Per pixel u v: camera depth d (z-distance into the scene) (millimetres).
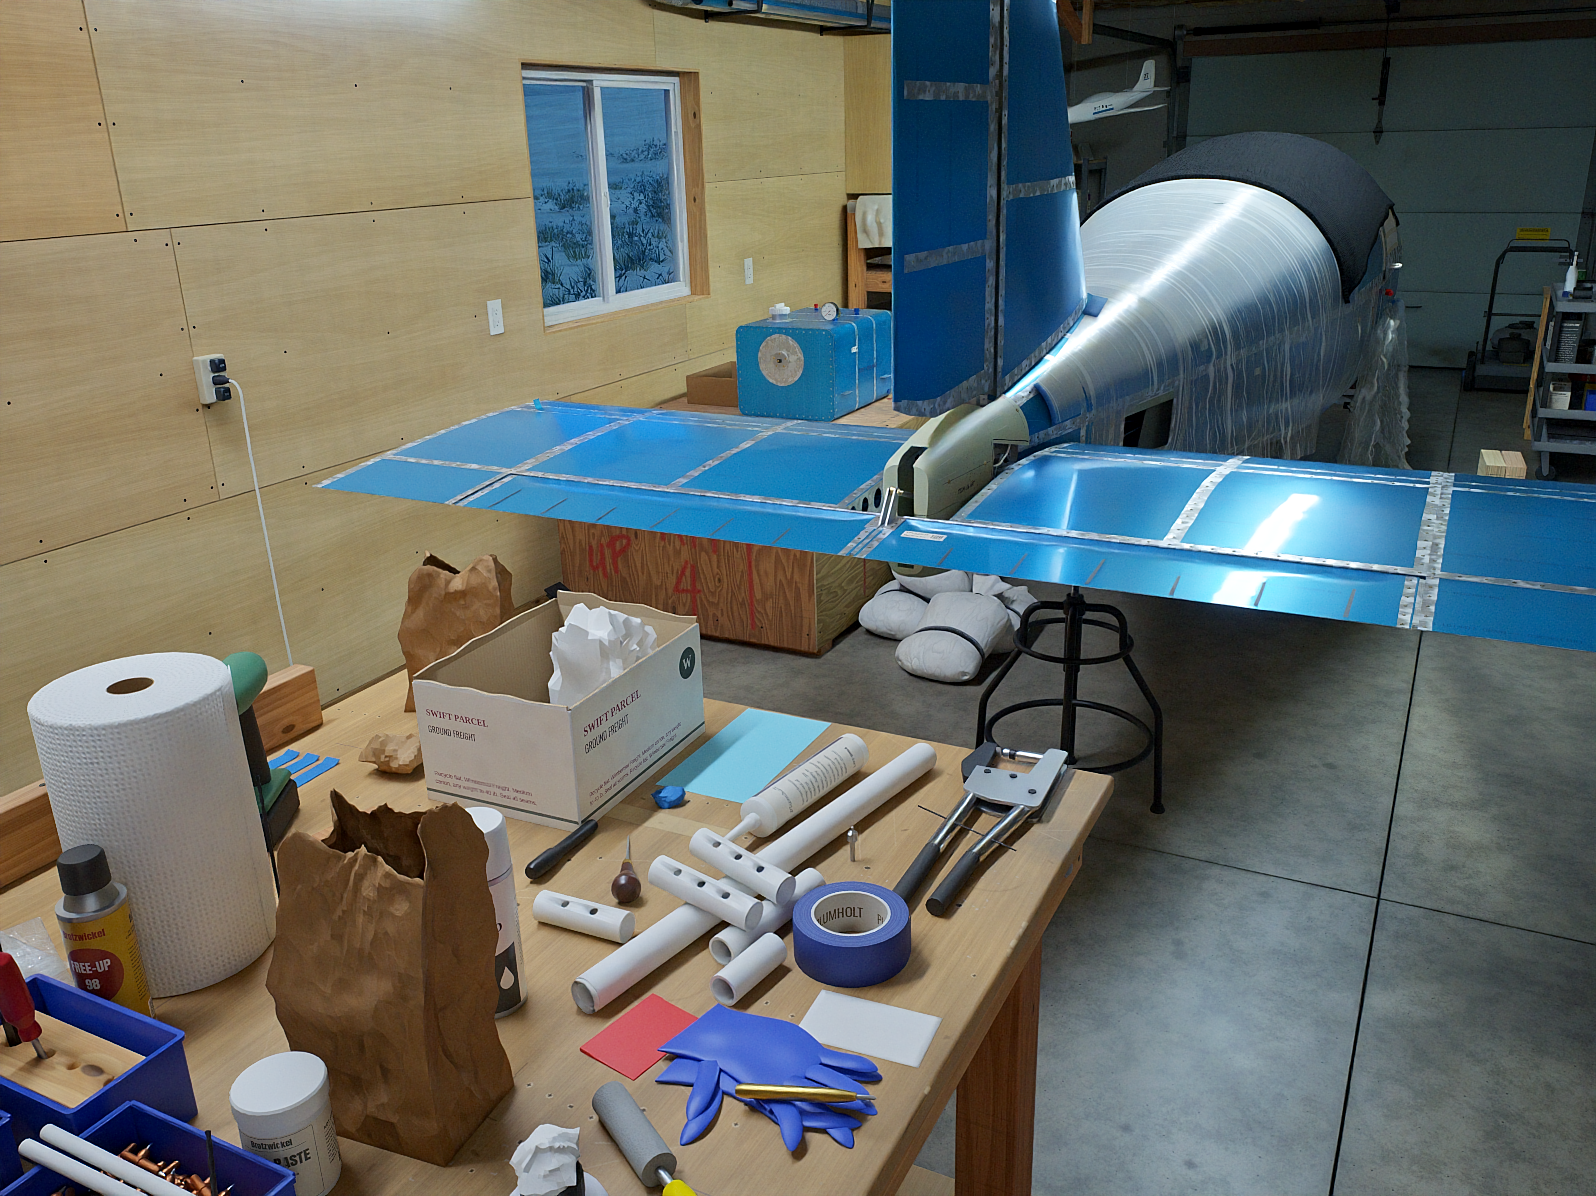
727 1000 1274
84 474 3187
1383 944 2850
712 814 1628
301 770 1773
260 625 3726
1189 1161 2269
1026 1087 1778
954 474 2348
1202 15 9370
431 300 4165
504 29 4301
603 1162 1079
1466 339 9196
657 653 1706
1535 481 2321
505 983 1252
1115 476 2403
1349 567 1944
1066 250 2828
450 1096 1092
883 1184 1070
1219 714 3981
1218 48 9368
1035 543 2115
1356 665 4311
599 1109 1108
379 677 4180
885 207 6511
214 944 1312
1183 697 4106
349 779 1744
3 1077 1105
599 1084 1168
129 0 3129
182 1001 1298
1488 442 7207
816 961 1294
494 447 2814
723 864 1409
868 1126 1110
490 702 1584
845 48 6485
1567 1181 2204
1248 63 9278
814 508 2336
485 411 4465
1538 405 6322
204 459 3487
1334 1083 2443
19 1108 1070
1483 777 3558
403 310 4062
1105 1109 2394
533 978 1319
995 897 1436
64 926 1182
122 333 3227
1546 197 8716
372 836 1113
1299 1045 2546
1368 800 3455
